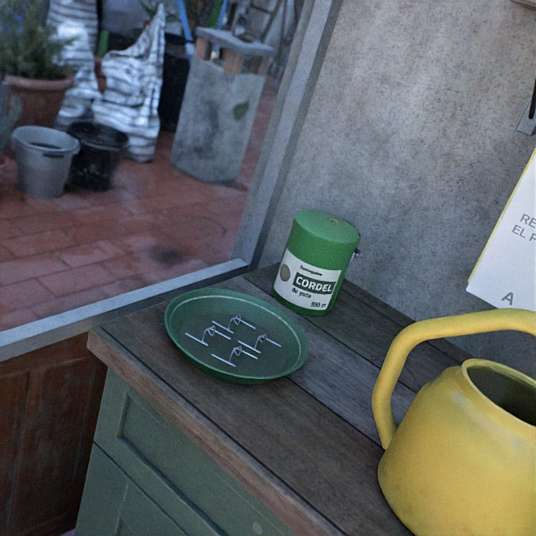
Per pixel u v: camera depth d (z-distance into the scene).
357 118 0.876
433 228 0.840
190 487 0.661
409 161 0.841
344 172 0.908
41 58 3.073
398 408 0.687
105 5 4.857
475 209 0.800
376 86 0.848
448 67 0.782
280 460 0.564
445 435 0.493
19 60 2.880
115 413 0.704
